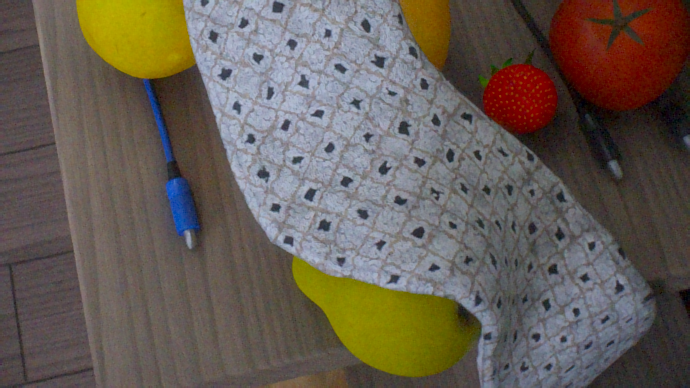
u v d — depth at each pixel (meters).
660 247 0.579
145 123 0.618
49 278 1.526
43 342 1.488
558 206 0.559
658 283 0.578
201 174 0.603
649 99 0.581
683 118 0.598
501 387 0.561
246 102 0.534
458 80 0.624
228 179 0.602
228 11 0.537
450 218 0.510
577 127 0.609
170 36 0.572
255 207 0.526
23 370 1.472
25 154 1.607
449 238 0.503
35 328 1.496
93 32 0.581
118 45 0.575
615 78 0.571
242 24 0.532
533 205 0.554
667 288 0.590
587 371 0.602
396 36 0.523
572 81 0.590
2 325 1.499
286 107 0.531
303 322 0.567
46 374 1.469
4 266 1.537
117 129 0.616
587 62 0.576
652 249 0.578
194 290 0.576
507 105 0.578
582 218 0.561
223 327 0.567
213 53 0.537
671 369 1.289
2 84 1.657
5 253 1.543
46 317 1.502
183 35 0.574
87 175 0.605
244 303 0.572
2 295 1.517
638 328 0.593
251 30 0.530
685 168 0.597
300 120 0.529
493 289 0.507
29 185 1.586
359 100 0.525
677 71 0.577
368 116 0.524
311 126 0.527
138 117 0.619
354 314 0.510
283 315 0.569
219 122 0.540
